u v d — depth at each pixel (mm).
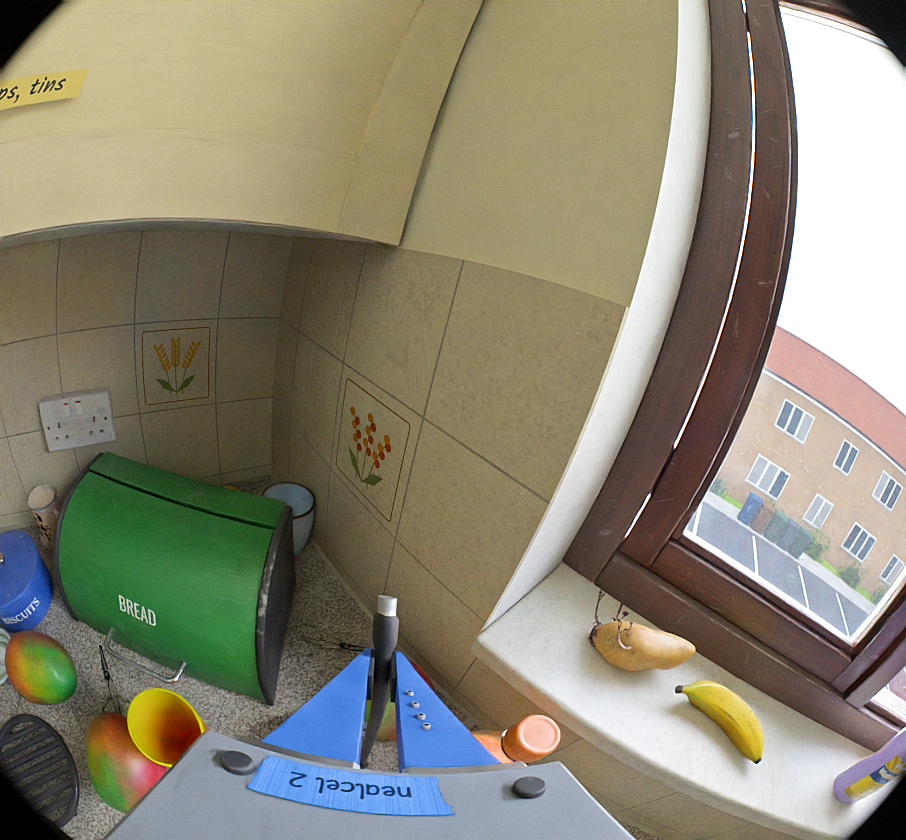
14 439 214
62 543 210
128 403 396
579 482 286
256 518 359
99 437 346
